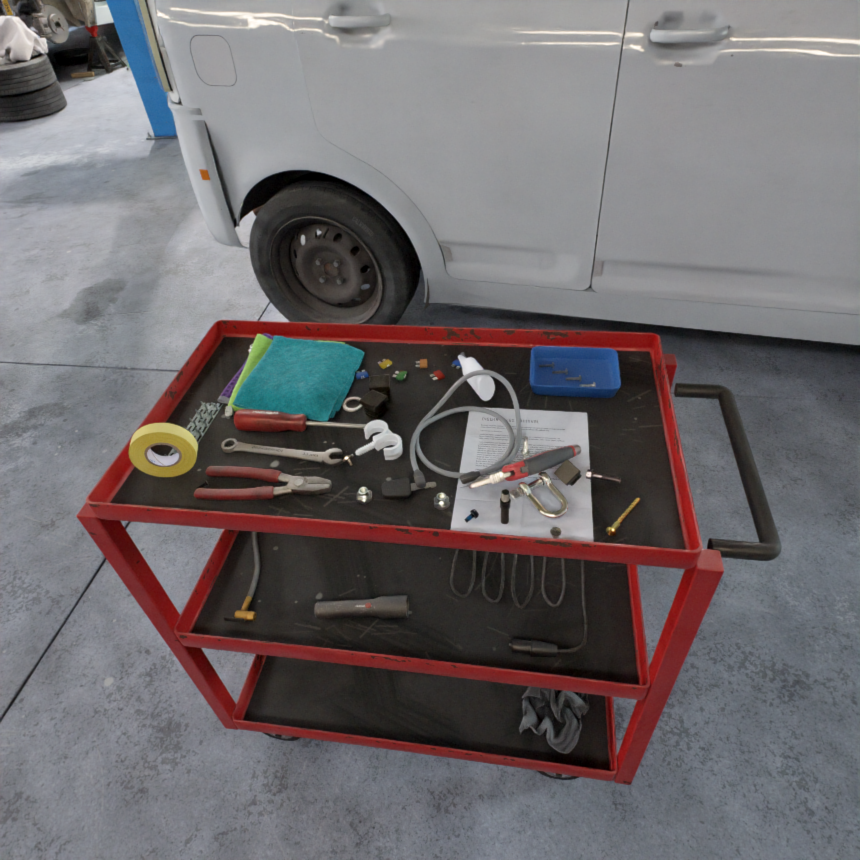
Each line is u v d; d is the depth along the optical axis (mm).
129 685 1483
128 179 3956
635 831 1203
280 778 1311
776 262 1795
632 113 1622
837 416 1993
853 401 2039
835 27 1425
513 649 961
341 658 969
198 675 1109
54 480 2008
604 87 1609
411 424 891
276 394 930
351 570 1109
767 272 1825
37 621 1629
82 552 1785
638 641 974
